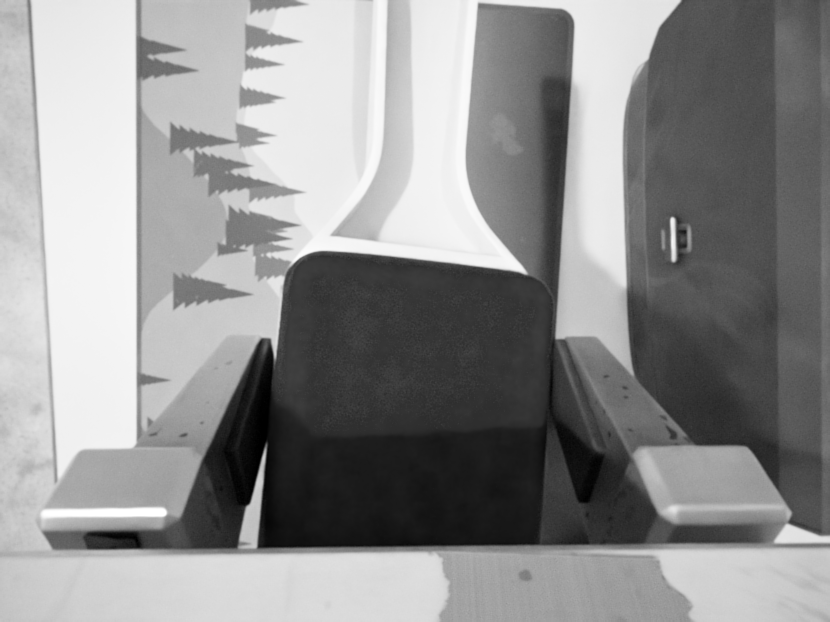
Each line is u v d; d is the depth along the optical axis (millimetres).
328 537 91
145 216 378
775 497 67
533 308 102
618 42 390
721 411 277
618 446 80
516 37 382
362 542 92
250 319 388
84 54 371
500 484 98
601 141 396
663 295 328
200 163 377
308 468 91
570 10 387
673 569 54
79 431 392
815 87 211
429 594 51
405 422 95
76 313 385
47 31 368
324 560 54
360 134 382
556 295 400
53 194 377
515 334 101
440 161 138
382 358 95
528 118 388
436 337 97
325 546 91
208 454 76
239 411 88
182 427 79
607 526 82
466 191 123
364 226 129
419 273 98
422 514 95
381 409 94
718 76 260
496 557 54
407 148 138
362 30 376
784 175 224
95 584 51
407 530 94
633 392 90
